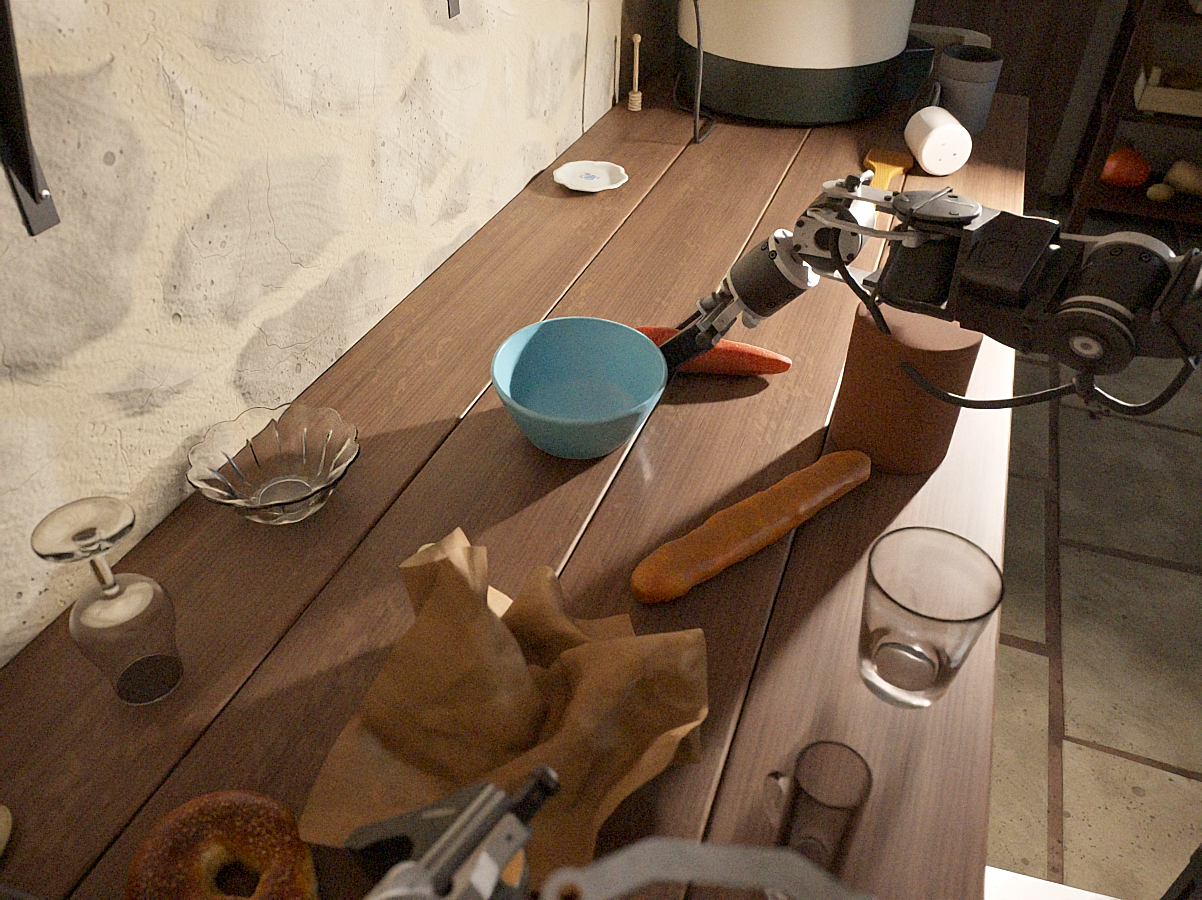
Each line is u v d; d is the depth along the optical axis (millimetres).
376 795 523
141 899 479
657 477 789
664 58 1703
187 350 723
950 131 1257
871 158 1324
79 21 570
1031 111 3105
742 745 589
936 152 1274
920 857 534
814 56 1348
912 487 785
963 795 565
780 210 1205
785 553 723
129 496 701
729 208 1207
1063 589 1884
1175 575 1919
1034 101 3084
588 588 690
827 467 761
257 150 745
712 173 1295
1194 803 1521
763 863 254
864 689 624
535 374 857
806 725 601
